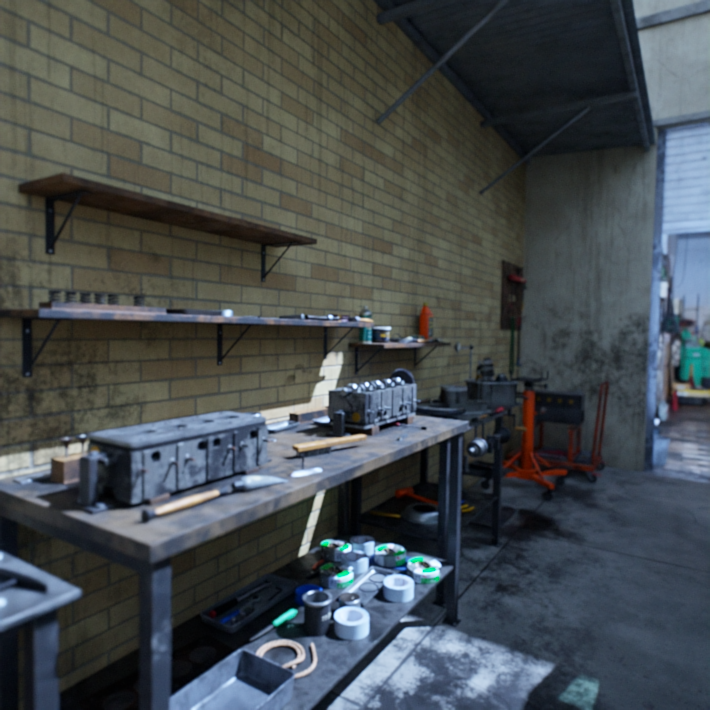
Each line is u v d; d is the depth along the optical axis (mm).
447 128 3638
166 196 1720
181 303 1787
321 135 2419
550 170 5254
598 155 5018
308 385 2406
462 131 3873
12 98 1323
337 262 2566
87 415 1520
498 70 3552
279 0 2145
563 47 3235
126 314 1370
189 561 1858
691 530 3436
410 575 2129
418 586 2076
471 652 2082
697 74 4583
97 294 1417
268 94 2111
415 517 2684
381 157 2888
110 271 1564
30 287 1376
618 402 4977
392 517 2726
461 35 3177
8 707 1298
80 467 1103
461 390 3024
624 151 4899
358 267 2730
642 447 4879
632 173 4869
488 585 2637
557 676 1946
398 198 3072
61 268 1442
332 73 2473
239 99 1978
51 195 1370
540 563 2901
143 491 1119
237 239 1996
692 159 4738
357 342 2749
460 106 3822
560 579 2716
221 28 1891
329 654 1630
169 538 961
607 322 5011
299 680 1507
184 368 1808
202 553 1907
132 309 1475
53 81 1406
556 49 3260
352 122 2632
